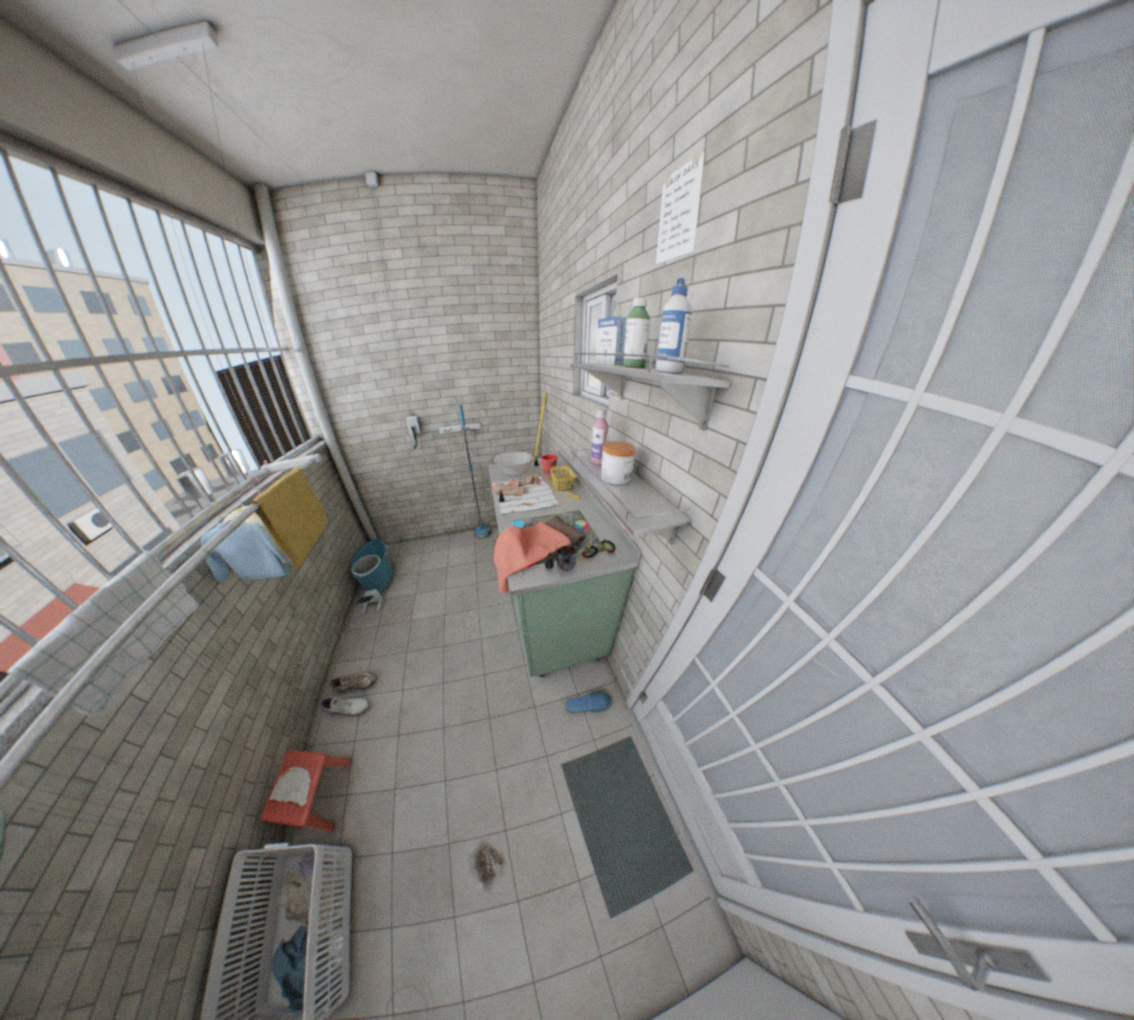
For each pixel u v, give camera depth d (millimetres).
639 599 1003
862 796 257
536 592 910
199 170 455
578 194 803
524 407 2060
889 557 258
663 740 941
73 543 309
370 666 1366
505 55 434
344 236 1078
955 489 175
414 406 1803
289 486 792
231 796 523
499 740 1102
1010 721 114
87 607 251
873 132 123
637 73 346
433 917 529
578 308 1111
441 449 2048
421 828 769
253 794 602
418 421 1846
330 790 819
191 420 702
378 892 562
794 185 227
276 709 865
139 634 343
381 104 544
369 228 1100
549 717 1202
